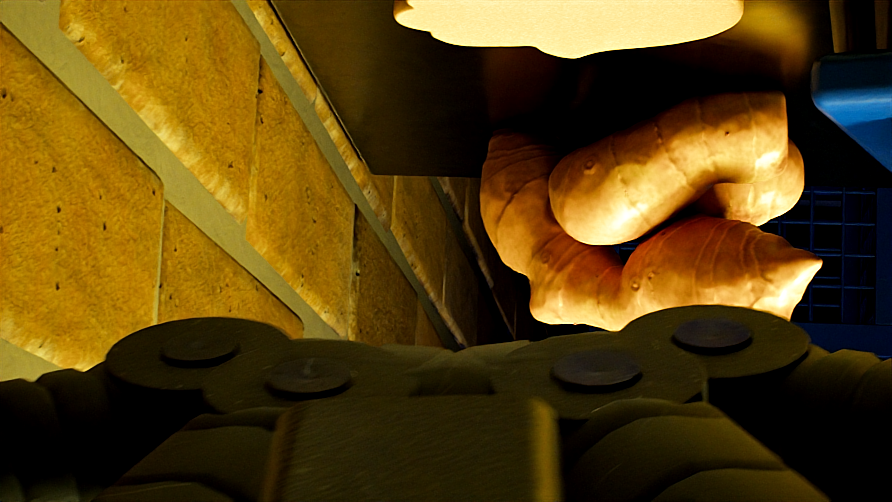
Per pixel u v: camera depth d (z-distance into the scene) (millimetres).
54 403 181
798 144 803
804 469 178
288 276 741
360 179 897
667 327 189
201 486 160
